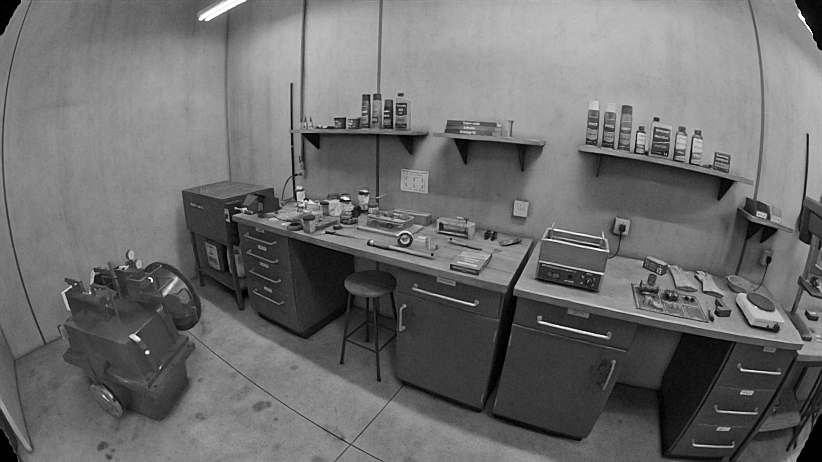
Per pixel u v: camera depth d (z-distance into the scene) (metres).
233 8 2.767
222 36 2.855
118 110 2.131
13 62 0.880
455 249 1.798
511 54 1.747
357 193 2.569
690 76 1.268
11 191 1.280
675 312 1.120
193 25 2.523
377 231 1.998
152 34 2.182
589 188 1.744
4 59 0.703
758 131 1.106
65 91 1.596
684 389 1.314
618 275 1.488
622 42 1.415
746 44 0.979
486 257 1.620
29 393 1.065
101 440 1.129
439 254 1.724
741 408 0.917
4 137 1.082
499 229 2.087
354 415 1.740
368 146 2.405
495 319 1.503
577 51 1.559
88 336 1.243
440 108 2.060
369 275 2.102
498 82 1.835
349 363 2.179
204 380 1.849
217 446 1.389
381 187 2.444
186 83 2.673
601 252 1.268
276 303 2.280
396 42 2.070
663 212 1.553
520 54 1.722
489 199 2.068
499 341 1.650
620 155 1.432
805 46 0.549
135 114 2.293
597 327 1.263
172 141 2.705
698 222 1.450
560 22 1.550
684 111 1.348
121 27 1.873
